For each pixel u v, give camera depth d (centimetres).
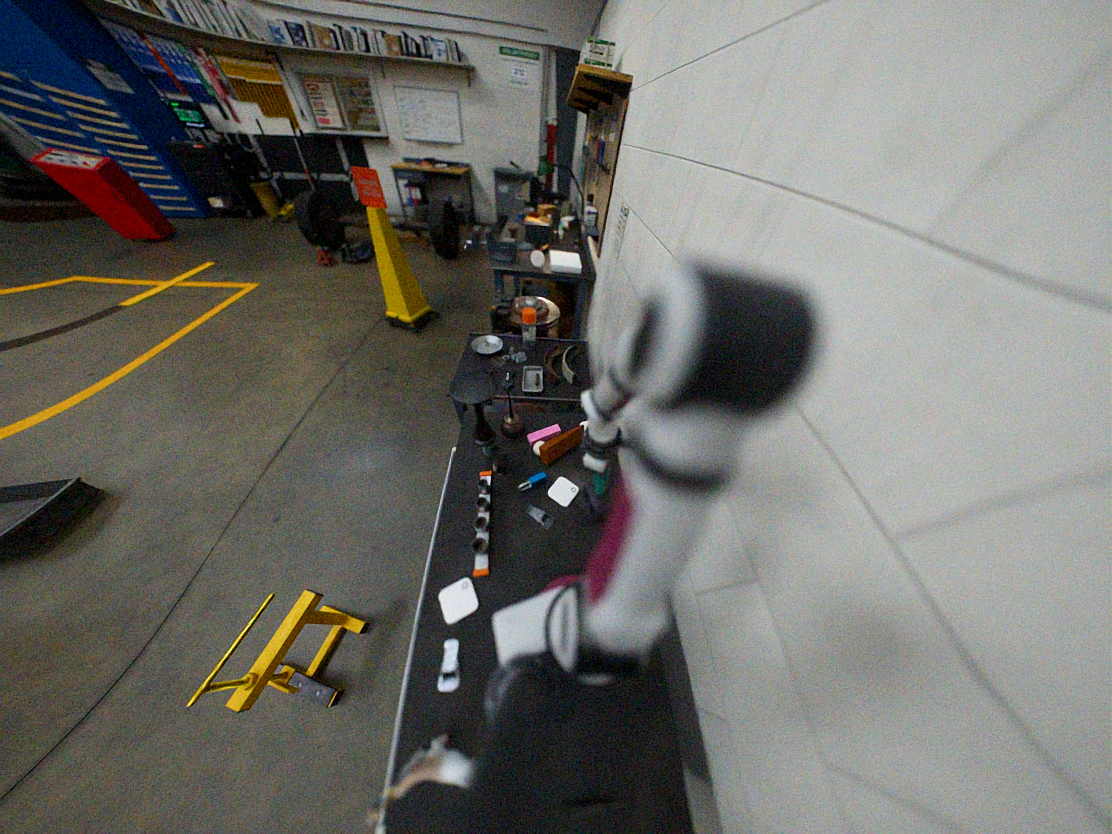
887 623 21.6
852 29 24.1
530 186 275.2
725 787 37.9
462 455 69.0
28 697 79.7
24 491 110.7
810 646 28.6
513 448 72.7
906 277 21.6
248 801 72.6
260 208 450.3
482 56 343.0
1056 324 13.6
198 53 301.4
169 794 71.4
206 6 267.2
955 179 17.8
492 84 368.4
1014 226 15.1
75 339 186.9
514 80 366.7
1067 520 13.0
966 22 16.9
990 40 15.9
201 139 346.0
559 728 38.9
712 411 11.1
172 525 118.9
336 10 288.9
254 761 77.9
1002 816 14.5
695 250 58.5
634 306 99.6
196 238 343.1
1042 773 13.4
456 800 7.9
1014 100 15.0
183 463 139.9
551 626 31.3
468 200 488.3
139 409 156.4
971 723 15.7
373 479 156.0
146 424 150.6
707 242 53.9
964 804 15.7
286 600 110.7
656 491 13.3
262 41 287.8
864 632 23.3
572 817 31.7
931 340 20.0
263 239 361.1
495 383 53.1
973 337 17.3
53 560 101.5
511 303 152.6
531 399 110.1
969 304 17.5
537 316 144.5
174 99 313.1
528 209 284.3
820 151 29.1
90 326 199.0
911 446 21.3
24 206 339.8
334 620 101.7
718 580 46.3
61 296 219.5
